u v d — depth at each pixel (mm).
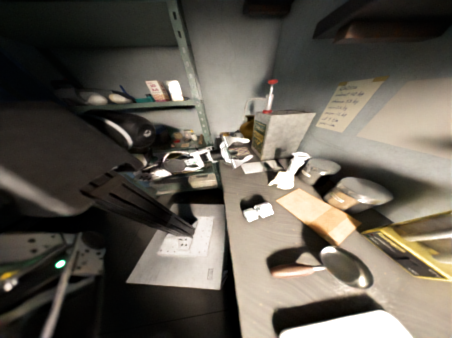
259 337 188
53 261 172
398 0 160
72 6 369
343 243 299
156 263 494
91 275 161
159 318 596
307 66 541
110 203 208
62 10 382
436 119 250
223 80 830
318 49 476
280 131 562
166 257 512
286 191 473
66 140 135
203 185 1365
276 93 830
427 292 221
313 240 309
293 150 681
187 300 645
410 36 223
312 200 421
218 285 427
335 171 411
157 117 972
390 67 299
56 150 127
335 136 470
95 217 1159
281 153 689
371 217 358
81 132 148
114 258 840
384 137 332
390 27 210
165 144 919
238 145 963
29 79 617
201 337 542
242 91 900
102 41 577
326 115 491
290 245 301
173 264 488
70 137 138
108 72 725
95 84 761
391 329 181
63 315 114
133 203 251
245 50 724
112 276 752
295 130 569
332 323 188
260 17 631
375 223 341
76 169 143
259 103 987
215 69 778
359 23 201
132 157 220
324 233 319
